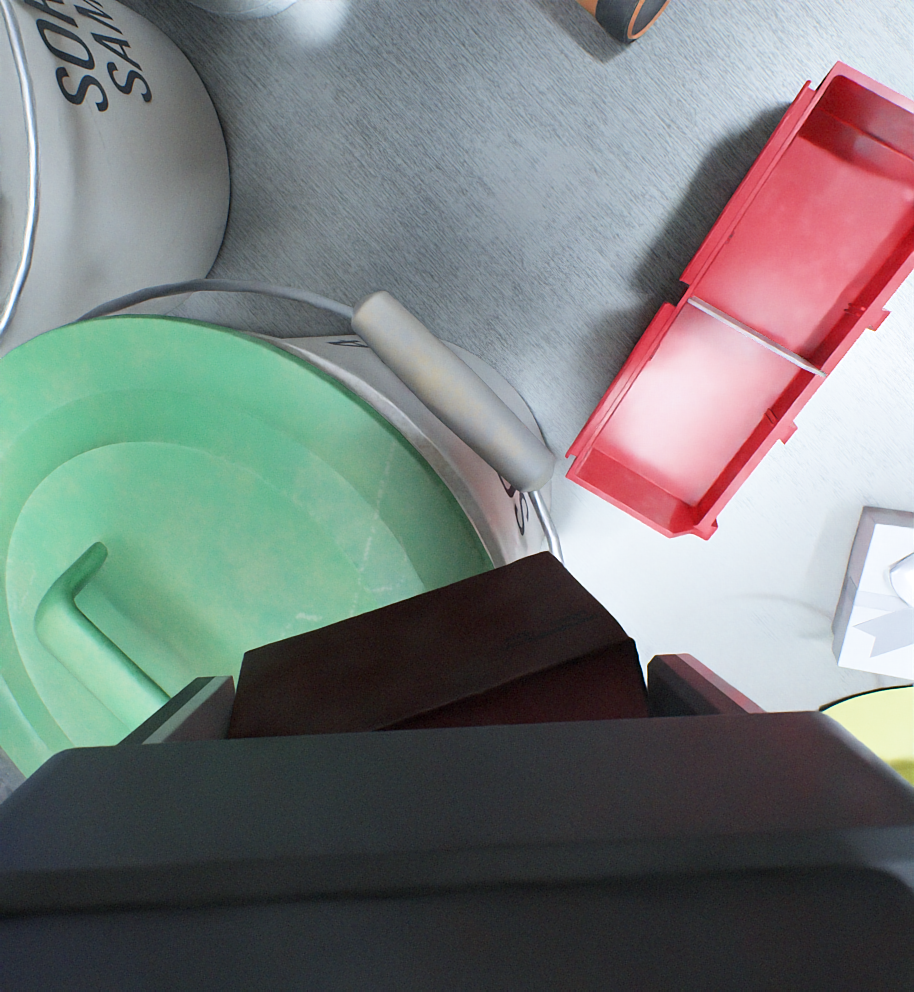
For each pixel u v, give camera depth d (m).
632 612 0.468
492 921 0.056
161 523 0.254
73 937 0.056
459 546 0.220
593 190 0.392
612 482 0.404
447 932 0.055
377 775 0.073
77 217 0.332
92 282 0.367
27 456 0.262
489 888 0.059
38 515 0.271
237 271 0.471
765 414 0.398
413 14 0.390
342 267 0.449
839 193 0.358
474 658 0.131
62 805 0.070
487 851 0.061
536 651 0.127
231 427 0.232
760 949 0.052
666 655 0.144
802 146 0.356
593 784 0.070
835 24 0.338
